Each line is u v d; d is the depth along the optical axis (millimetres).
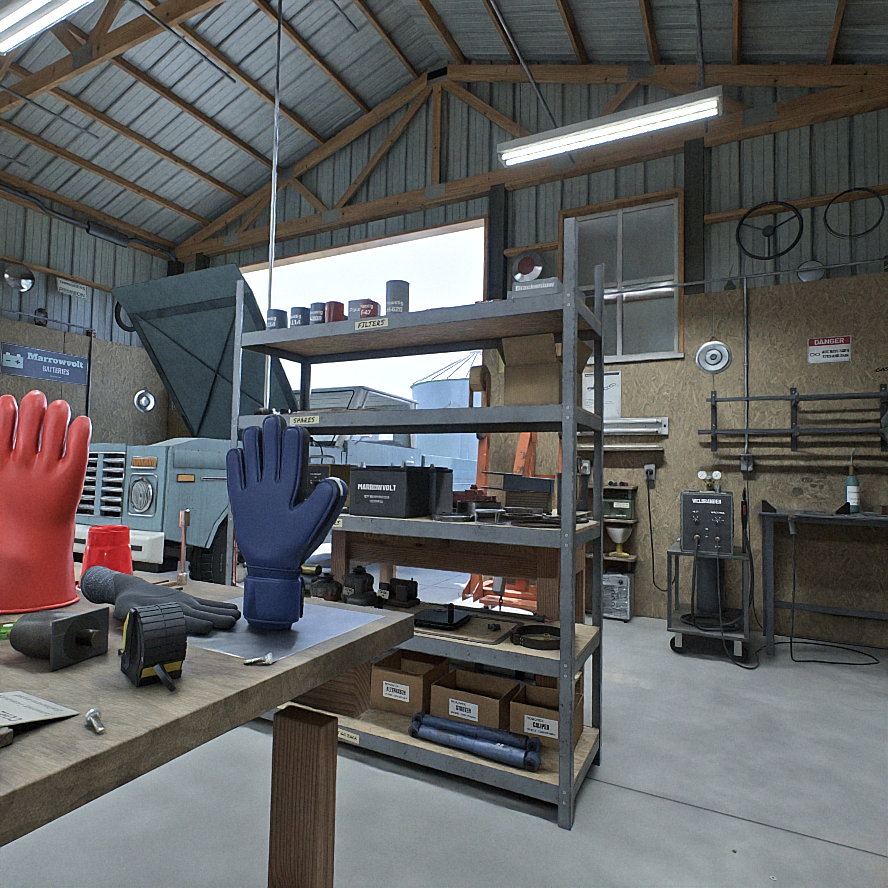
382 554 2649
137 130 5316
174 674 578
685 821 1743
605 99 4706
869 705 2660
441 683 2235
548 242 4762
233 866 1509
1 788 381
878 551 3605
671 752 2174
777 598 3842
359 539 2888
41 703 510
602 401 2139
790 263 4035
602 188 4678
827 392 3774
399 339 2426
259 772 1975
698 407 4130
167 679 531
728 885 1474
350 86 5476
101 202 6054
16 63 4451
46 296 5733
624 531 4141
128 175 5800
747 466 3853
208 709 522
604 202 4525
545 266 4871
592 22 4333
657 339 4533
